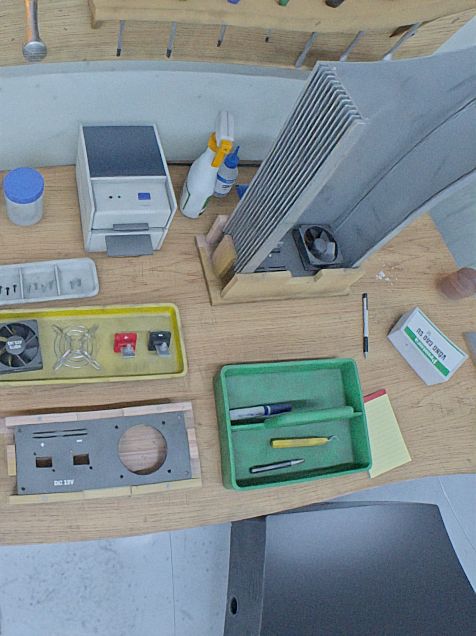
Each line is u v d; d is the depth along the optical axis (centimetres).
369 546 84.9
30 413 69.6
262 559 91.8
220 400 64.5
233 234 67.6
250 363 68.7
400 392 63.1
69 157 84.9
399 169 49.5
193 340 71.1
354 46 52.2
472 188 74.4
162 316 72.9
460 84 39.5
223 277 73.3
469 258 75.8
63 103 71.6
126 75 65.5
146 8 44.1
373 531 86.0
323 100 38.5
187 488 61.9
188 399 67.8
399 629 78.1
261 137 77.3
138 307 71.9
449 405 61.0
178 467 59.2
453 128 42.0
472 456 57.8
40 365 69.2
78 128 77.3
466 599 79.3
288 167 47.9
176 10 43.9
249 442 63.9
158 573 130.3
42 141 80.4
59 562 135.2
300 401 65.1
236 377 67.8
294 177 47.3
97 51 58.1
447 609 78.8
